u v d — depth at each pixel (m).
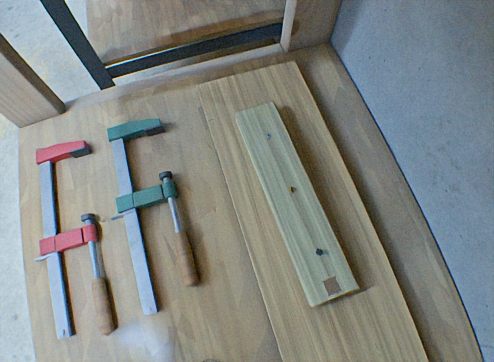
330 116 0.498
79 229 0.416
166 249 0.425
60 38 0.899
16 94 0.433
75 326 0.388
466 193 0.343
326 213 0.420
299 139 0.462
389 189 0.451
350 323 0.369
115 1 0.669
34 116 0.492
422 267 0.409
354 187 0.433
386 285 0.384
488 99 0.276
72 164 0.474
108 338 0.383
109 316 0.380
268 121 0.445
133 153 0.479
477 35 0.263
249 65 0.538
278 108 0.482
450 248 0.397
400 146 0.451
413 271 0.407
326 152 0.453
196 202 0.449
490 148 0.291
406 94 0.401
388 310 0.373
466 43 0.279
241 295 0.402
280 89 0.495
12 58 0.385
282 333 0.367
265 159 0.424
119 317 0.393
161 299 0.401
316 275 0.367
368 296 0.380
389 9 0.375
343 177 0.439
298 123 0.472
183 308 0.397
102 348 0.378
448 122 0.341
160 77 0.547
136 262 0.407
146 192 0.435
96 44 0.620
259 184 0.437
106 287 0.402
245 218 0.419
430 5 0.307
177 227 0.420
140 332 0.386
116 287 0.407
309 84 0.521
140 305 0.398
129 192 0.442
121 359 0.374
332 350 0.358
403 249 0.419
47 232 0.423
